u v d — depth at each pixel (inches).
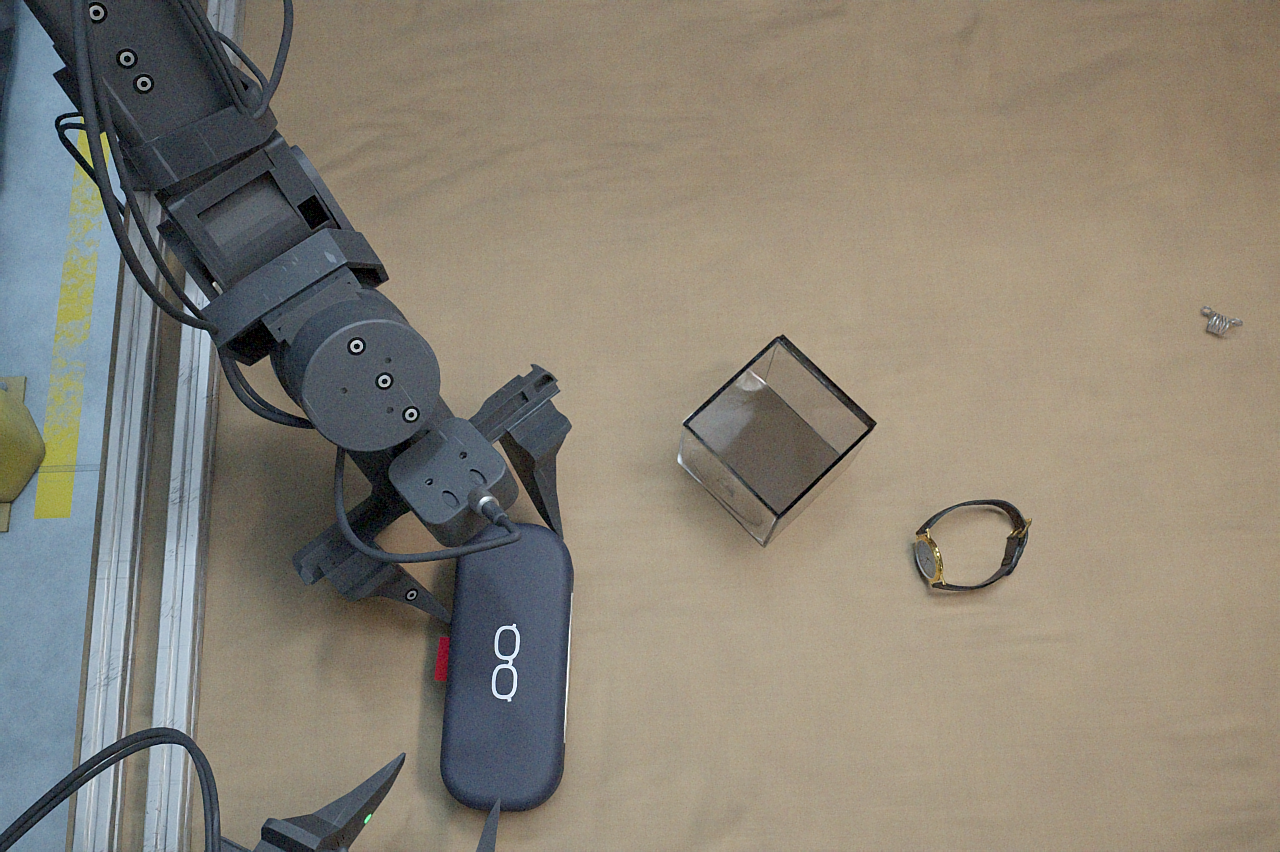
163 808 26.46
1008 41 33.35
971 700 27.98
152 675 27.97
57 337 68.37
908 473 29.60
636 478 29.50
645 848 26.94
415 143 32.22
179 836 26.20
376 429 21.51
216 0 32.57
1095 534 29.19
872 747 27.64
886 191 31.92
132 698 27.81
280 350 22.18
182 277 30.99
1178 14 33.68
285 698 27.85
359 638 28.28
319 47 33.09
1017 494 29.47
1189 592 28.78
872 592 28.72
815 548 29.02
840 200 31.82
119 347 29.54
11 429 62.45
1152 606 28.67
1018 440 29.88
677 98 32.70
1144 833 27.12
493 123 32.42
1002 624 28.51
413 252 31.26
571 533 29.08
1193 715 27.92
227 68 19.48
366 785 24.16
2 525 64.85
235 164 20.72
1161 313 30.95
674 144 32.28
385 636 28.30
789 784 27.38
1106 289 31.13
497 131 32.35
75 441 66.54
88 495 65.64
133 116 19.52
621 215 31.63
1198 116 32.70
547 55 33.07
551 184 31.89
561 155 32.15
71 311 68.86
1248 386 30.37
